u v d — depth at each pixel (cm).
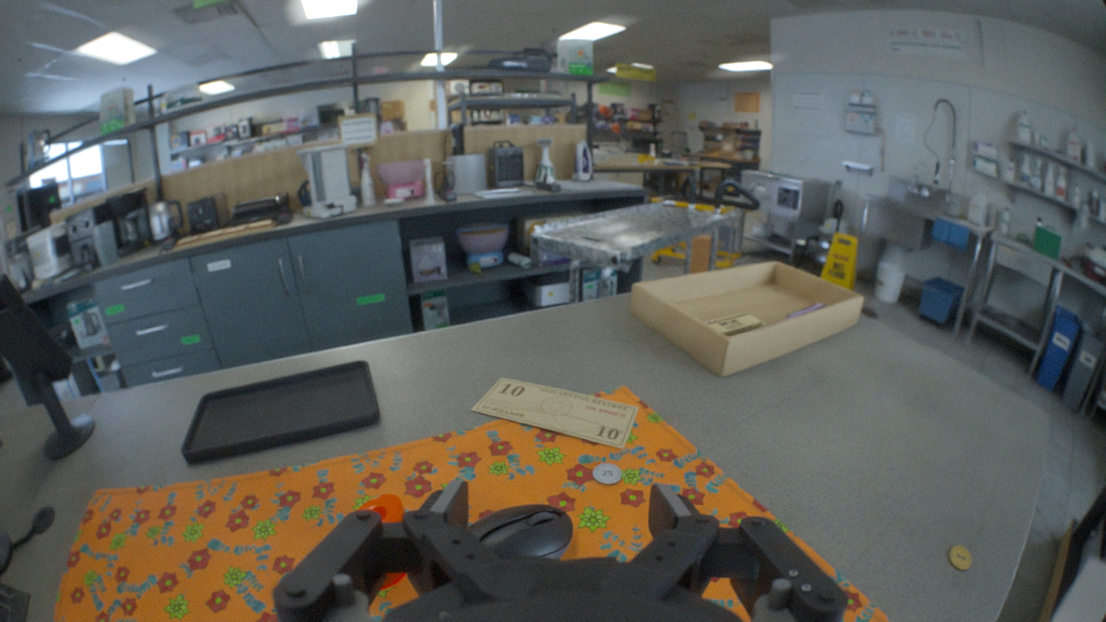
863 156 322.0
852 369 43.8
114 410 36.4
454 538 10.3
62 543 16.7
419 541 10.9
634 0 380.3
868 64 281.4
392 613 7.4
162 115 143.4
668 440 35.7
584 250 103.9
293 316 174.4
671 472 32.0
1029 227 168.7
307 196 183.5
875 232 287.8
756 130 809.7
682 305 62.5
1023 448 23.1
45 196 239.3
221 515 25.9
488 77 220.1
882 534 22.0
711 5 364.3
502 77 222.8
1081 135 86.6
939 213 244.9
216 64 413.5
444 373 47.8
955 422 30.8
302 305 174.6
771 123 420.8
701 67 741.6
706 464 32.4
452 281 209.9
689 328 49.0
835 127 343.1
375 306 189.2
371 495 30.1
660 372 46.6
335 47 498.1
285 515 27.1
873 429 33.2
